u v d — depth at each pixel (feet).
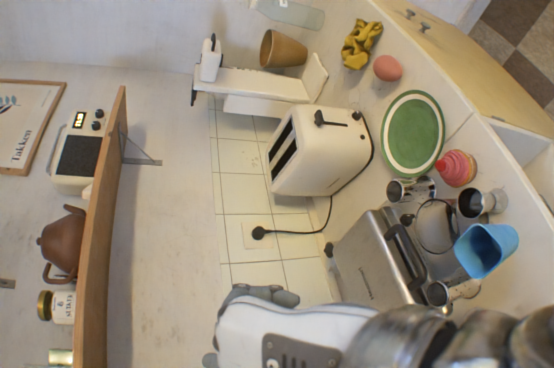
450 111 1.541
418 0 3.605
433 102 1.609
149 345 1.703
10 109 2.424
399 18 2.309
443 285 1.176
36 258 1.742
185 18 3.258
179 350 1.757
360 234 1.723
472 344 0.215
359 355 0.280
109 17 2.965
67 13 2.742
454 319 1.334
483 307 1.184
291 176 2.204
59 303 1.324
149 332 1.766
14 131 2.295
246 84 2.937
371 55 2.275
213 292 2.153
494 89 2.053
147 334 1.751
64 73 3.100
